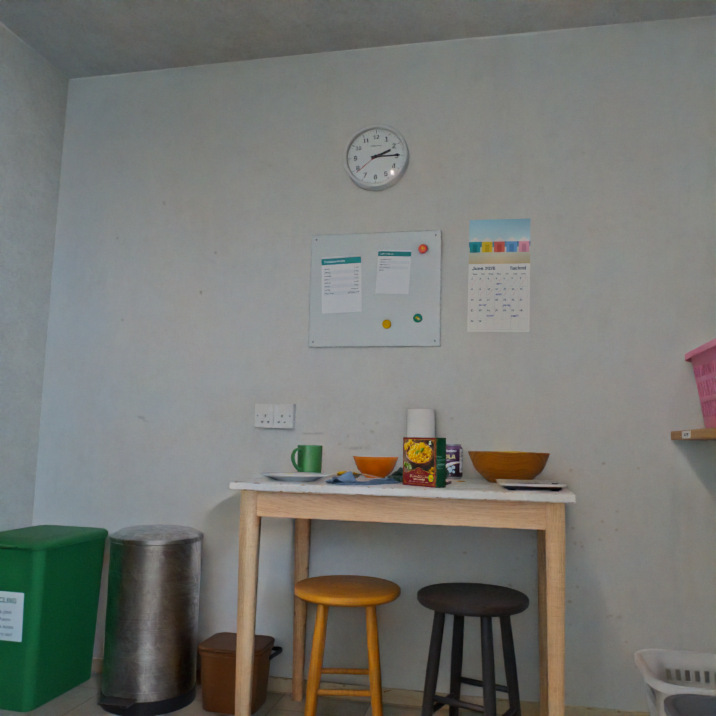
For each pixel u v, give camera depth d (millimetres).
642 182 2279
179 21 2410
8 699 2086
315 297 2458
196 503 2465
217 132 2637
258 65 2637
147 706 2082
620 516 2163
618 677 2105
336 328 2427
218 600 2402
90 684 2333
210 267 2571
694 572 2098
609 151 2315
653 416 2180
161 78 2722
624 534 2154
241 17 2380
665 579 2112
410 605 2263
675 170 2261
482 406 2296
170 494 2490
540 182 2351
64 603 2230
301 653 2250
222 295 2546
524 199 2355
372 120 2509
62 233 2727
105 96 2767
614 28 2364
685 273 2214
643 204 2269
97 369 2617
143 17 2390
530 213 2344
